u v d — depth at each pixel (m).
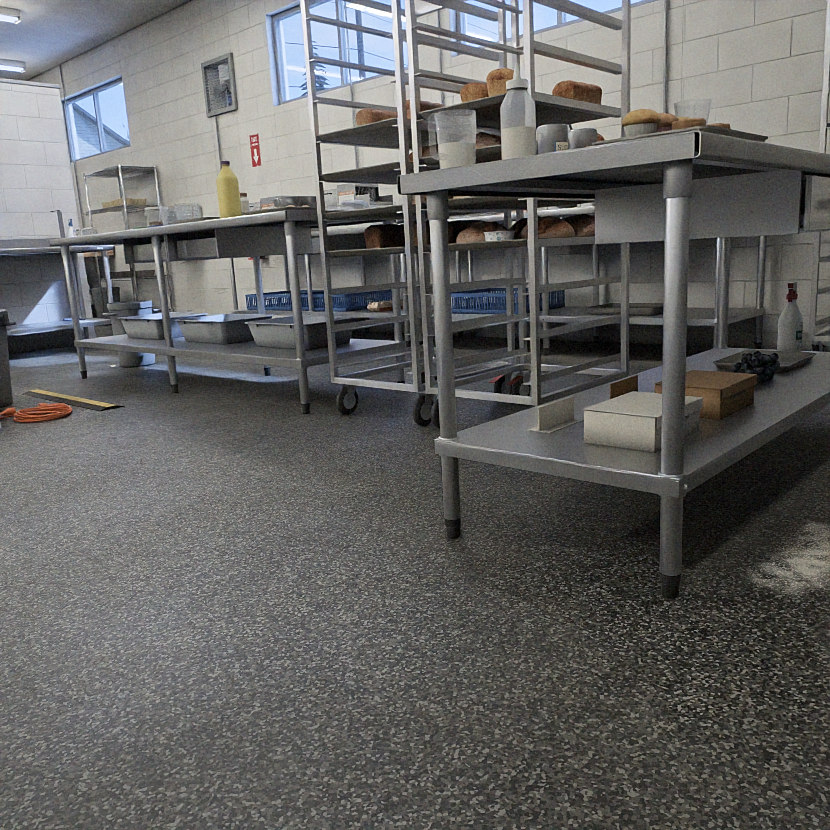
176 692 1.265
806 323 4.424
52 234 6.950
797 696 1.159
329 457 2.686
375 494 2.245
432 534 1.904
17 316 6.805
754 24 4.300
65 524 2.135
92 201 9.981
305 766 1.063
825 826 0.904
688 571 1.612
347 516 2.070
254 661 1.349
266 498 2.265
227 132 7.754
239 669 1.325
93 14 7.980
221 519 2.103
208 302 8.602
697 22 4.503
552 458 1.609
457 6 2.960
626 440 1.648
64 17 8.023
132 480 2.537
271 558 1.809
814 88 4.163
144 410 3.758
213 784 1.037
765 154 1.458
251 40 7.226
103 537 2.014
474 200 2.642
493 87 2.553
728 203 1.861
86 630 1.500
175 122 8.343
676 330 1.376
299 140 7.048
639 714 1.137
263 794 1.012
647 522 1.902
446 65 5.774
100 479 2.571
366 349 3.666
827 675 1.209
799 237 4.359
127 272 8.972
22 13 7.826
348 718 1.167
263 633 1.448
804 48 4.157
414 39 2.687
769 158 1.476
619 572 1.626
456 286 2.996
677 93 4.661
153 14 8.088
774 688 1.183
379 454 2.688
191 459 2.766
